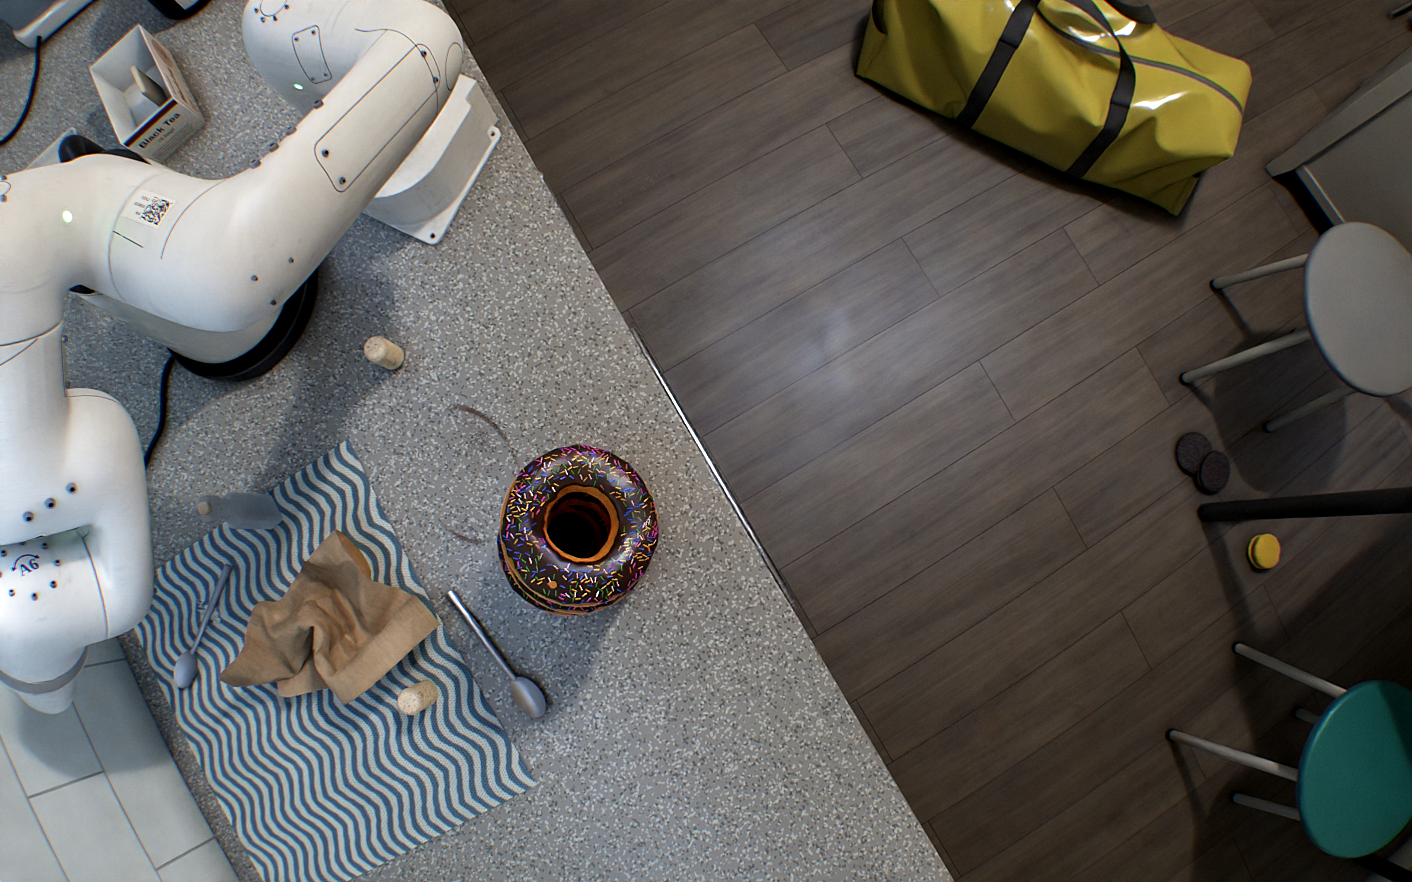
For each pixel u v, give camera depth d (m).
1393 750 1.135
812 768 0.694
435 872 0.683
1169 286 1.668
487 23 1.722
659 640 0.704
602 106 1.701
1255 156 1.700
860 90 1.706
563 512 0.599
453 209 0.734
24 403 0.340
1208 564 1.613
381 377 0.725
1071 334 1.657
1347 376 1.196
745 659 0.703
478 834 0.687
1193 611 1.604
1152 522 1.621
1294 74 1.724
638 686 0.700
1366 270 1.211
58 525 0.385
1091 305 1.663
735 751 0.695
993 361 1.651
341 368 0.725
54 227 0.331
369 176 0.444
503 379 0.724
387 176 0.470
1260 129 1.707
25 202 0.316
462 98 0.671
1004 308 1.661
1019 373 1.649
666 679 0.701
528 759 0.694
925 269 1.668
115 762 0.609
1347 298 1.206
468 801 0.689
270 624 0.660
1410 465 1.633
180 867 0.613
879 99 1.704
